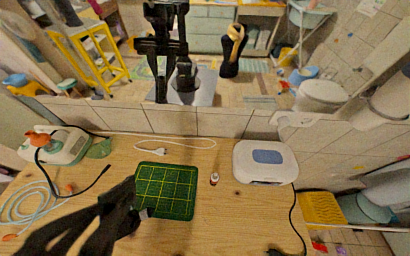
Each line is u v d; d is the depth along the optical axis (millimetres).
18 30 162
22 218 429
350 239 1077
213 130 593
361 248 1046
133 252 387
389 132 532
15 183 490
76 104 513
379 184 766
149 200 463
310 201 1083
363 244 1060
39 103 517
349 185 1073
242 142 490
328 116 483
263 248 397
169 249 392
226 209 454
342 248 1013
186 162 550
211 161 555
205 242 403
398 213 1052
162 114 529
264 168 430
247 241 406
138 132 644
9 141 1315
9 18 152
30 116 1461
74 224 164
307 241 409
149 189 484
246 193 485
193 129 596
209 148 590
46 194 471
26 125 1433
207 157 565
